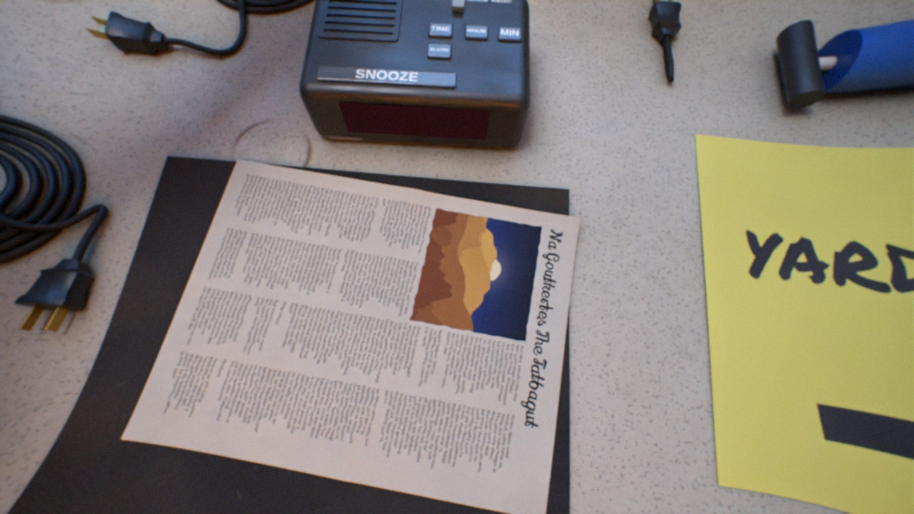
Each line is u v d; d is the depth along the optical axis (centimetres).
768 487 31.0
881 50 38.3
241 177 37.2
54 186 36.4
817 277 36.0
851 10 44.8
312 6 43.8
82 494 29.8
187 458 30.4
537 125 40.1
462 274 35.1
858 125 40.9
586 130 40.1
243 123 39.3
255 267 34.8
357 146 38.9
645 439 31.8
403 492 30.1
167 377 32.0
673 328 34.5
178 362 32.3
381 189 37.0
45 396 31.8
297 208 36.5
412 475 30.4
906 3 44.7
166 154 38.1
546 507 30.0
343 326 33.5
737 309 34.9
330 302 34.1
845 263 36.5
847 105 41.5
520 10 36.2
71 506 29.6
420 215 36.6
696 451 31.7
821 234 37.3
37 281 32.7
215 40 42.1
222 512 29.4
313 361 32.6
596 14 44.5
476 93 33.5
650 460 31.4
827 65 40.0
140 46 40.3
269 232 35.8
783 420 32.4
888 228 37.6
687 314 34.9
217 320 33.4
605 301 35.0
